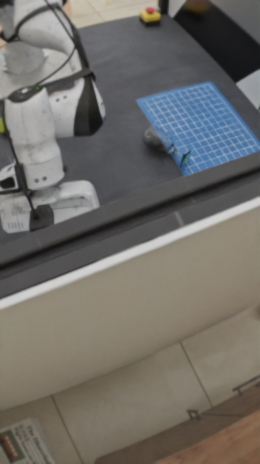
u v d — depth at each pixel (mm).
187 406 1456
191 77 1280
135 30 1416
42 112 605
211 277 412
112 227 275
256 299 823
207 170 288
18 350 348
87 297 290
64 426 1406
